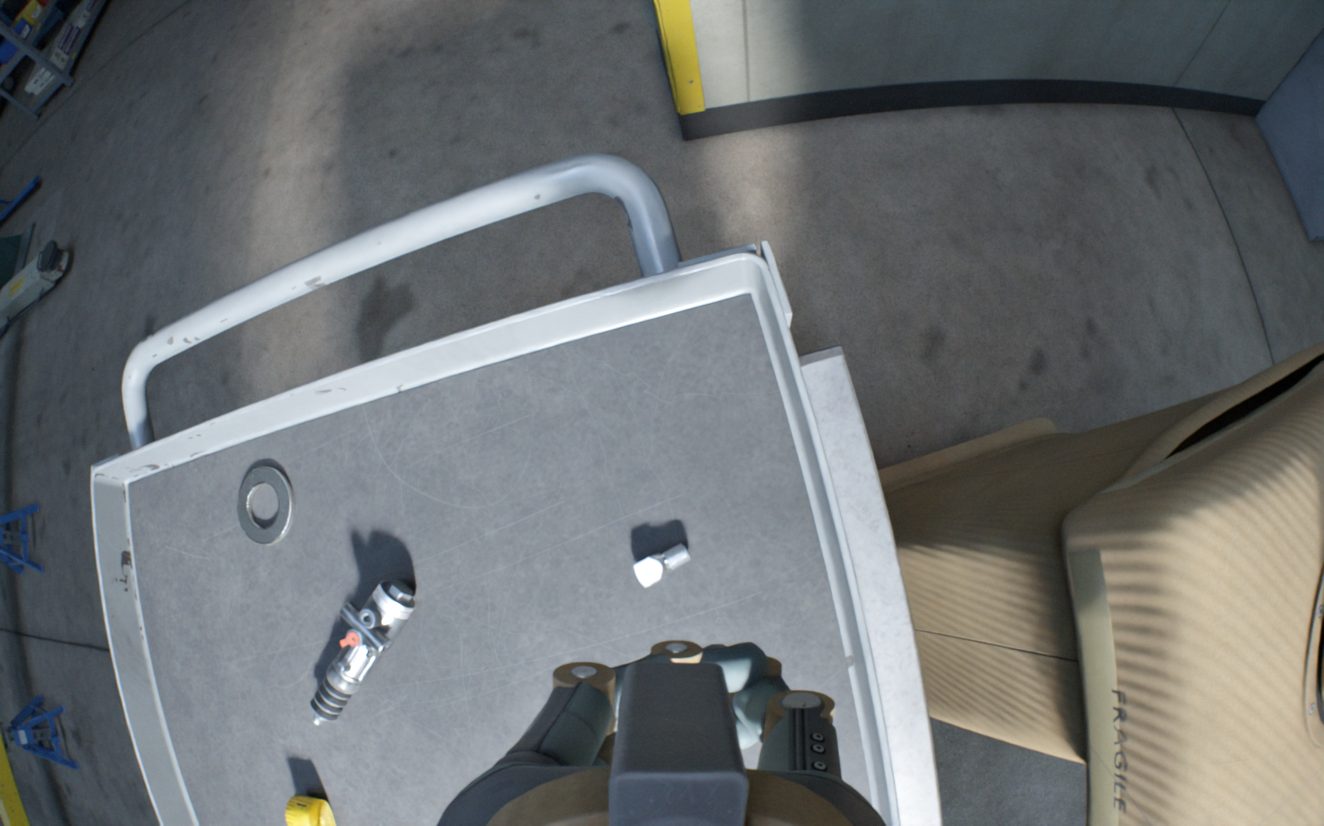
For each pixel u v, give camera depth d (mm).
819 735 123
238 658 350
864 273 1191
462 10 1527
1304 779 96
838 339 1174
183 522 378
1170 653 158
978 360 1119
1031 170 1172
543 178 335
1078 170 1152
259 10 1762
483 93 1436
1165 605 163
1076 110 1180
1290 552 128
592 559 328
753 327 339
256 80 1645
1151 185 1110
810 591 307
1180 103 1104
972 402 1106
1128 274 1087
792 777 87
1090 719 222
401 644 335
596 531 331
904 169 1221
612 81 1379
